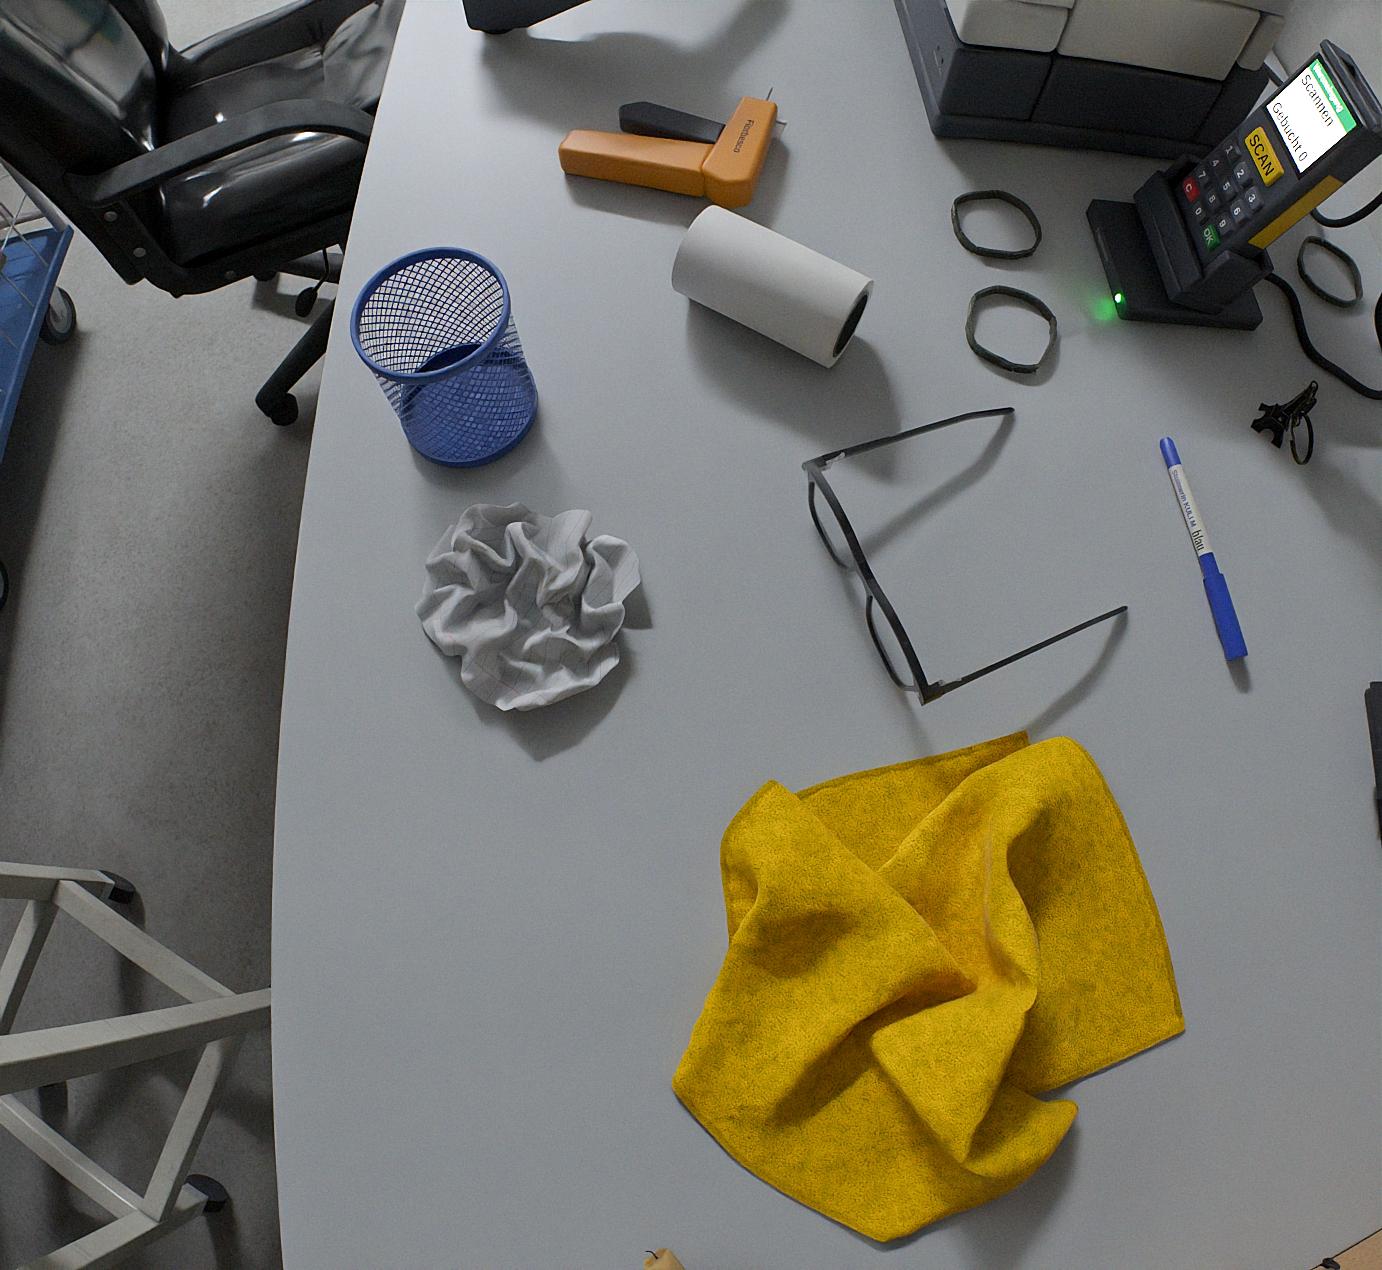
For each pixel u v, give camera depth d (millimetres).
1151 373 513
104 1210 1069
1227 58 466
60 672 1335
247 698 1325
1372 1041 390
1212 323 516
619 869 427
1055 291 531
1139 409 505
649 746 445
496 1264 366
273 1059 395
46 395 1505
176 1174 922
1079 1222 369
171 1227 938
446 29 612
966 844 423
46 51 701
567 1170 382
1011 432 499
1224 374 515
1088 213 546
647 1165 383
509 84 588
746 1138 384
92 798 1272
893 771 439
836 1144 384
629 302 524
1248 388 512
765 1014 398
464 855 428
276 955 411
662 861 428
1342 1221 358
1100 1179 376
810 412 501
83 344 1539
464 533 449
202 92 1068
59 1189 1074
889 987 388
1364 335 530
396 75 595
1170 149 556
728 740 446
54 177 776
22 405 1499
